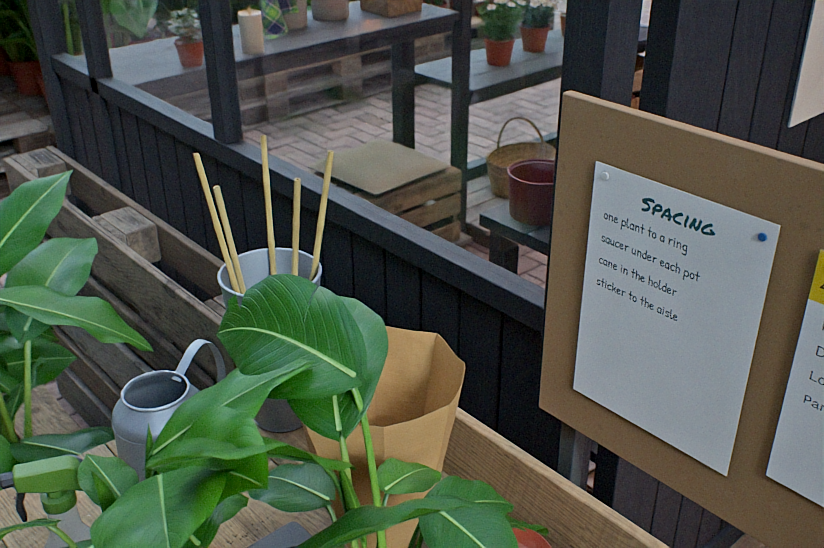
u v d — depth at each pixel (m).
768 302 0.858
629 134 0.917
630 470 1.654
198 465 0.788
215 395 0.867
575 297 1.053
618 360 1.029
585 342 1.060
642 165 0.917
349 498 0.826
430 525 0.863
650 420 1.022
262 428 1.453
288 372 0.824
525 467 1.200
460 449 1.304
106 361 2.368
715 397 0.940
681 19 1.233
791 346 0.855
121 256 2.015
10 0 4.558
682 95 1.305
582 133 0.964
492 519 0.868
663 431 1.012
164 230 2.095
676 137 0.876
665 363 0.977
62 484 1.023
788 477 0.903
